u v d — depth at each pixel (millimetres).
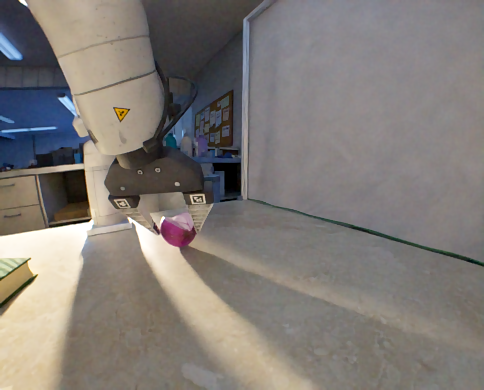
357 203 392
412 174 274
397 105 271
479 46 121
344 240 329
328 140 421
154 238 330
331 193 441
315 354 110
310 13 351
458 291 134
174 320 145
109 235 325
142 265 233
